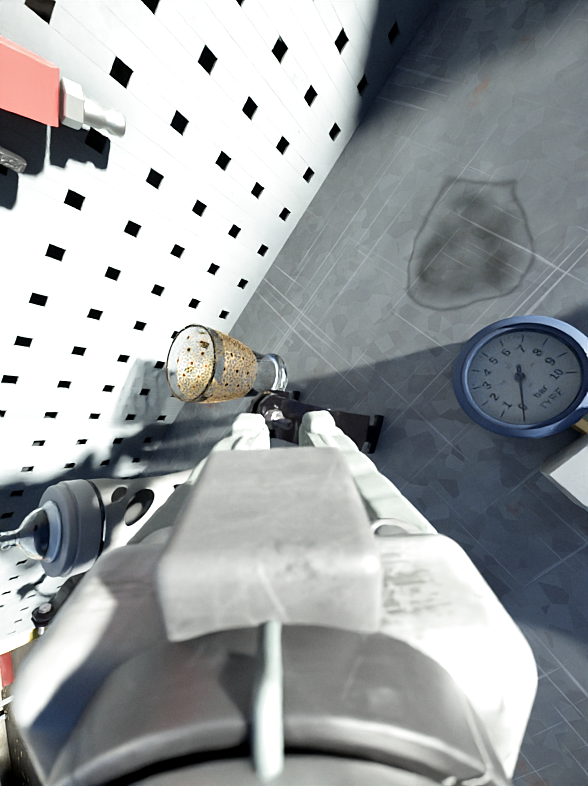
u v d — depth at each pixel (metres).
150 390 0.355
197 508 0.054
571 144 0.198
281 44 0.232
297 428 0.210
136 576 0.067
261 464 0.067
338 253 0.290
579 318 0.190
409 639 0.053
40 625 0.368
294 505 0.054
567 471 0.167
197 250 0.279
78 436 0.340
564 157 0.200
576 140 0.197
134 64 0.183
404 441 0.243
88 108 0.170
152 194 0.231
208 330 0.238
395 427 0.248
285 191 0.290
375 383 0.260
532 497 0.196
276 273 0.331
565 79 0.202
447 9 0.249
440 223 0.240
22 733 0.050
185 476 0.338
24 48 0.151
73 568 0.240
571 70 0.201
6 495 0.336
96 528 0.245
